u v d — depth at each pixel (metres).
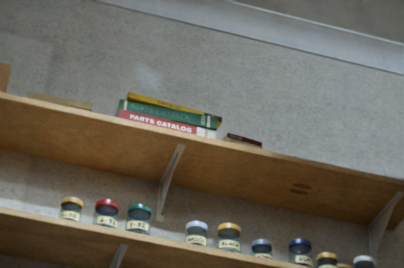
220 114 3.034
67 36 3.038
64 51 3.002
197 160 2.723
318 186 2.791
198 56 3.143
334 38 3.308
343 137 3.123
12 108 2.581
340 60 3.308
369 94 3.261
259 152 2.684
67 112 2.582
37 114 2.596
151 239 2.470
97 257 2.544
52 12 3.076
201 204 2.827
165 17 3.190
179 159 2.724
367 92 3.263
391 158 3.130
